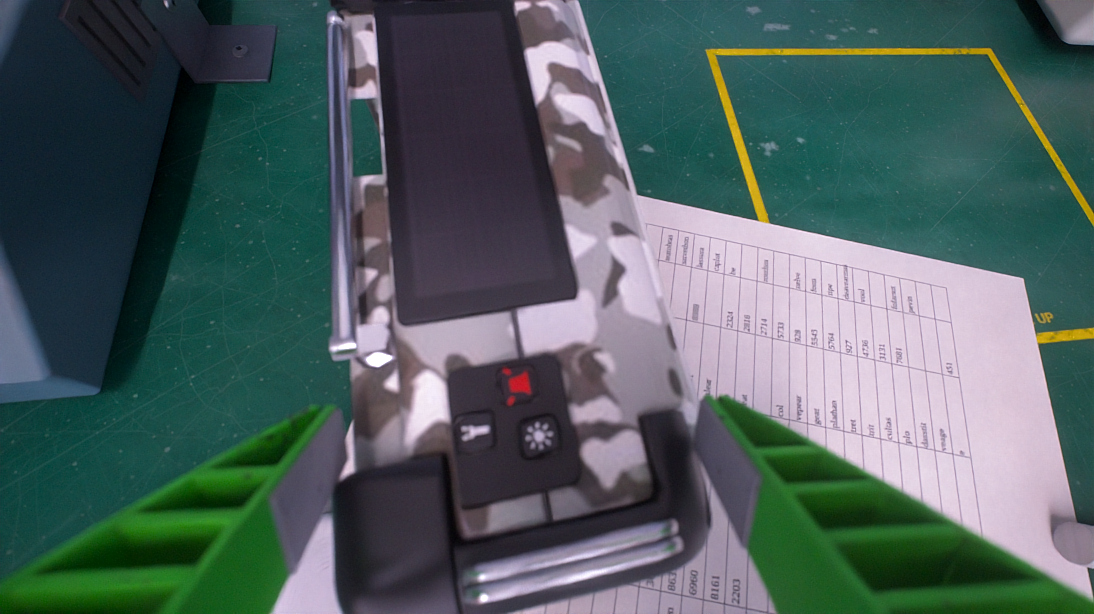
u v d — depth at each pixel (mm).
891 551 62
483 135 123
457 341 102
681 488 92
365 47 141
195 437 175
